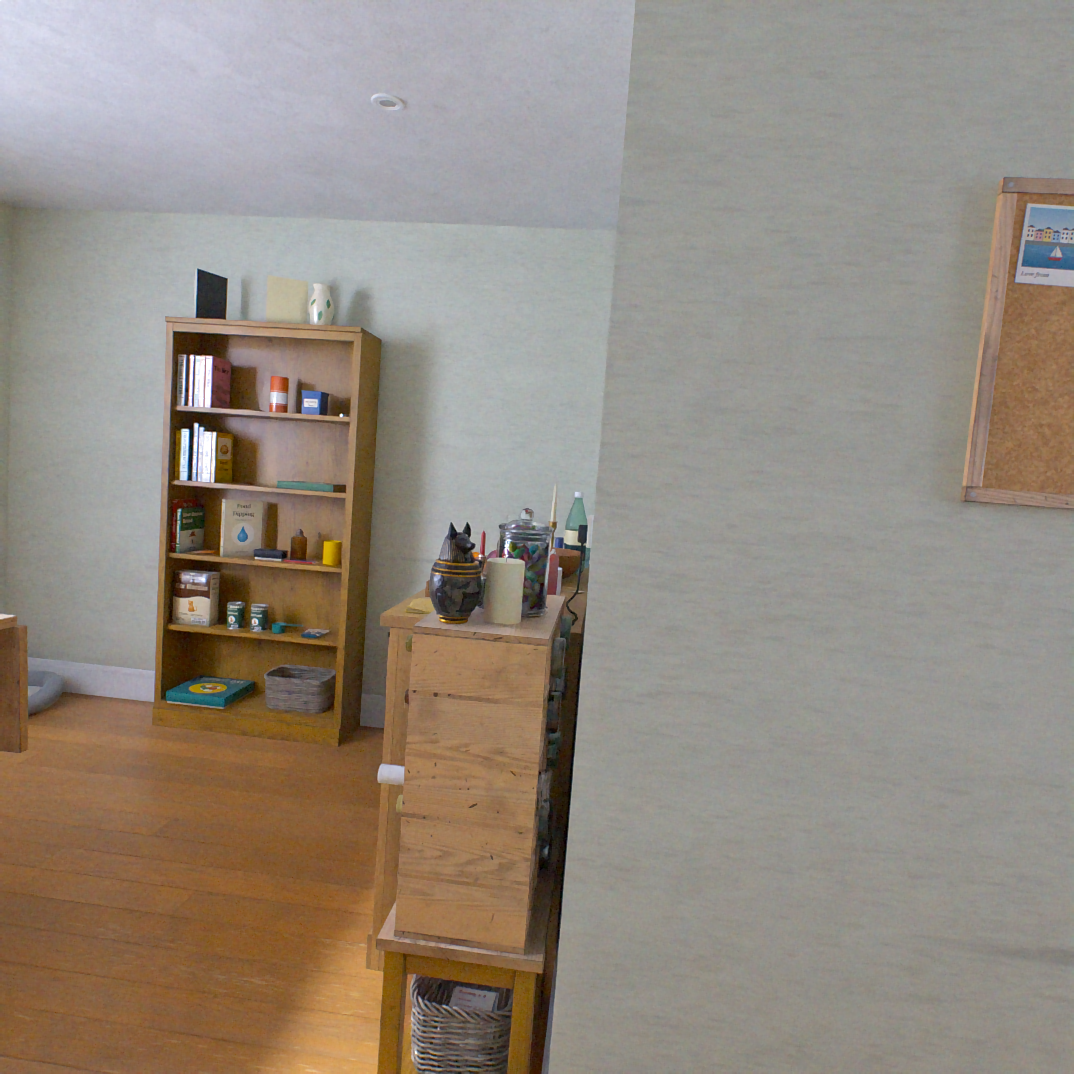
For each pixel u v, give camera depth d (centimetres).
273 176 281.5
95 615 353.5
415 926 125.4
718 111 98.4
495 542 329.3
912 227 96.7
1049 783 99.8
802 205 98.0
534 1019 152.9
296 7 174.1
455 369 325.7
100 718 325.9
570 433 322.1
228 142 253.4
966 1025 103.4
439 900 124.6
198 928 188.4
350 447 304.7
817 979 105.3
